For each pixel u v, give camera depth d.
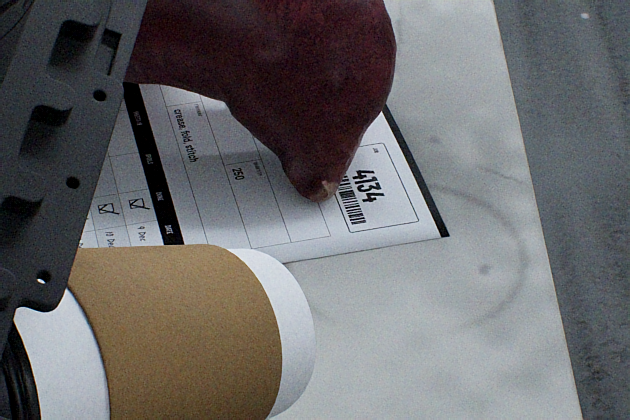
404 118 0.647
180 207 0.603
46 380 0.358
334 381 0.531
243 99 0.594
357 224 0.593
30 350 0.358
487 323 0.551
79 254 0.392
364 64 0.589
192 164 0.623
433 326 0.551
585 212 1.992
